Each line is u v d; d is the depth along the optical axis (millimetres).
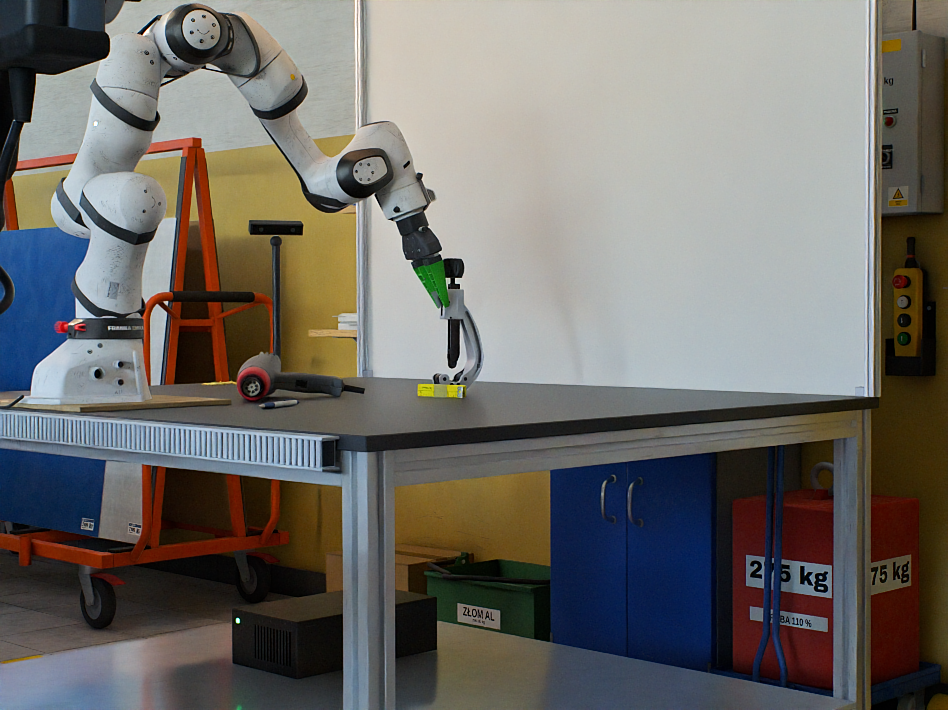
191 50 2701
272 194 5352
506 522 4611
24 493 5292
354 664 2065
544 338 3490
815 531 3414
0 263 5570
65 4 832
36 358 5330
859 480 2885
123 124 2683
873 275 2892
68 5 830
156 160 5831
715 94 3154
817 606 3415
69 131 6250
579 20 3400
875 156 2888
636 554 3791
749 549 3536
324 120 5152
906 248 3685
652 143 3268
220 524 5136
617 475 3828
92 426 2417
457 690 2982
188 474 5222
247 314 5463
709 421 2541
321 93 5160
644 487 3770
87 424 2426
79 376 2625
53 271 5312
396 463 2086
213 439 2198
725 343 3149
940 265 3625
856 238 2937
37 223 6436
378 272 3870
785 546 3469
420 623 3307
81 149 2707
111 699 2924
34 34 816
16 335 5439
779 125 3050
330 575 4684
